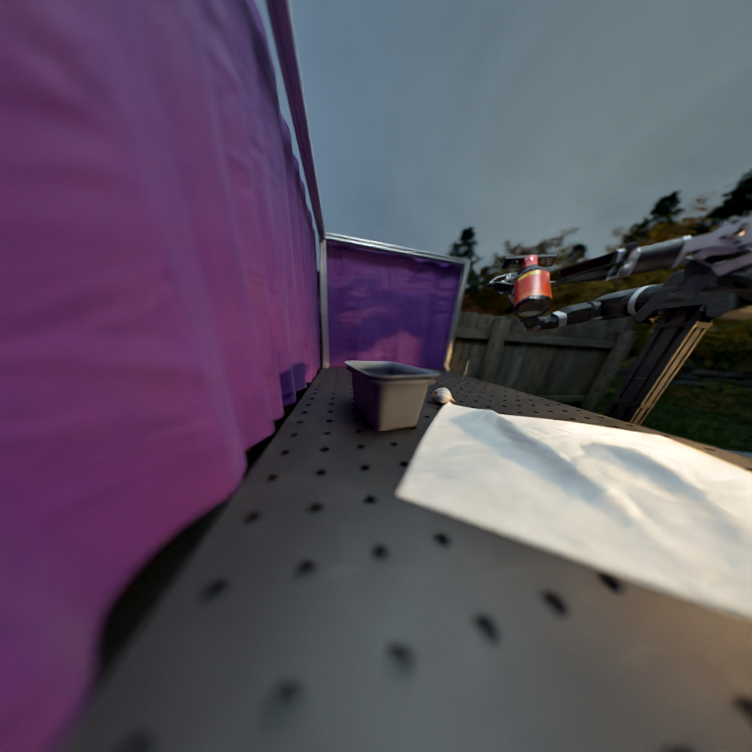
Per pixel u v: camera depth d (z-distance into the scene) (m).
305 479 0.211
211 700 0.081
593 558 0.146
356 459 0.252
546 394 1.964
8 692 0.061
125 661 0.089
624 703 0.086
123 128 0.097
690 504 0.205
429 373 0.343
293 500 0.183
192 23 0.143
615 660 0.098
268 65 0.305
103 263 0.095
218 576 0.123
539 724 0.080
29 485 0.080
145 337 0.113
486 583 0.127
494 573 0.133
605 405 2.831
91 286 0.092
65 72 0.079
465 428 0.367
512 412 0.481
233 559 0.132
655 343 0.515
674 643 0.106
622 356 1.811
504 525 0.169
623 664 0.097
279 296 0.359
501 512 0.183
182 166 0.149
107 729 0.074
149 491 0.127
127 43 0.107
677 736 0.080
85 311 0.092
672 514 0.192
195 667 0.089
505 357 1.673
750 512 0.201
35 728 0.066
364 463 0.245
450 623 0.108
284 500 0.183
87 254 0.090
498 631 0.106
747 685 0.093
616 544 0.158
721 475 0.264
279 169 0.366
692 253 0.315
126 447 0.113
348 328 1.054
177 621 0.103
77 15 0.081
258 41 0.280
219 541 0.143
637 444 0.343
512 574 0.133
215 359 0.177
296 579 0.131
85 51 0.084
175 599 0.111
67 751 0.070
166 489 0.137
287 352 0.405
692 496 0.213
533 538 0.159
